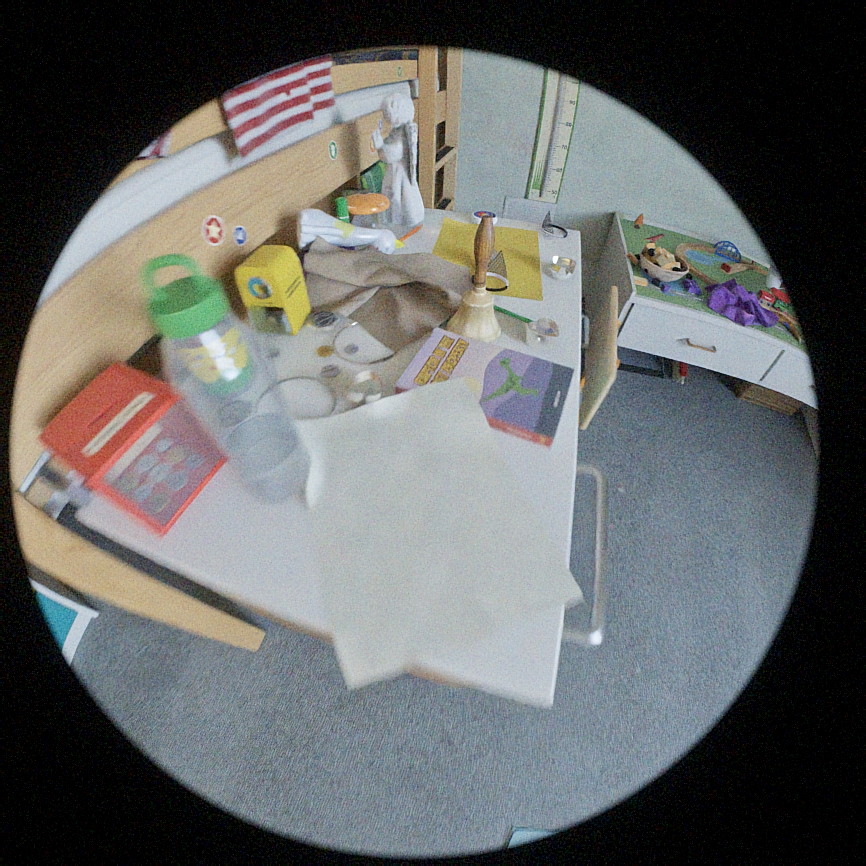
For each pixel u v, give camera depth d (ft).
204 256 1.547
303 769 2.429
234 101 1.309
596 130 4.156
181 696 2.691
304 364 1.572
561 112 4.099
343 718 2.657
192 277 0.700
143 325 1.351
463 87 4.226
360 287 1.866
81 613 2.891
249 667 2.864
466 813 2.249
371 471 1.238
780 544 3.390
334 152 2.252
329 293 1.835
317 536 1.100
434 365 1.484
